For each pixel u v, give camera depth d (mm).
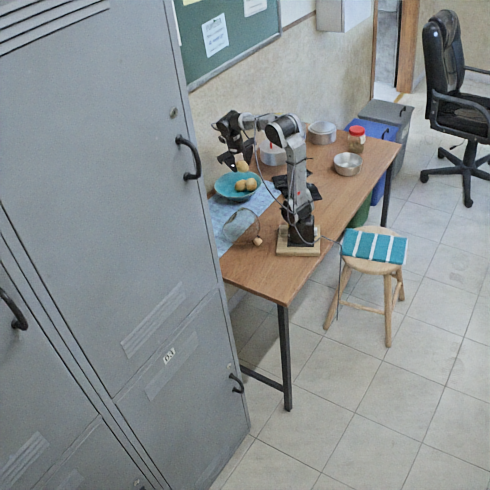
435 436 1756
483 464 1637
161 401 1173
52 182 688
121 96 747
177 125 892
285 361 1657
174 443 1310
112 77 717
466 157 2865
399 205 2862
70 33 622
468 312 2195
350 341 2154
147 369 1074
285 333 1539
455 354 2029
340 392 1962
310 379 2027
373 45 2886
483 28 3832
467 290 2299
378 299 2323
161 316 1051
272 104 2063
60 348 811
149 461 1218
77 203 745
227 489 1694
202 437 1464
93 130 723
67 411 875
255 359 2135
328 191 1787
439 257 2495
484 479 1593
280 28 1866
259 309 2356
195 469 1502
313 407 1923
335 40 2401
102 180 775
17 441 779
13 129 601
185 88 874
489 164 3097
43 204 687
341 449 1769
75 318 822
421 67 4153
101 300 868
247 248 1591
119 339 950
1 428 738
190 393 1295
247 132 1964
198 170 928
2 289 640
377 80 4265
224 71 1690
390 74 4150
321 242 1577
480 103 2743
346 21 2087
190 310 1154
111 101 733
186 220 1020
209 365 1340
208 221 1096
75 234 762
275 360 2120
